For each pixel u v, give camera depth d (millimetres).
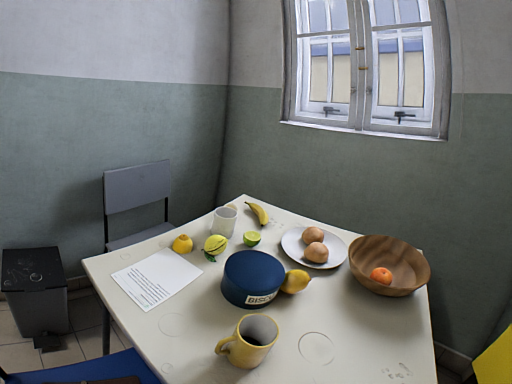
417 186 437
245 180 1271
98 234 991
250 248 523
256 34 1349
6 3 840
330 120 929
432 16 493
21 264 663
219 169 1462
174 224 1247
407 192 469
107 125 1053
